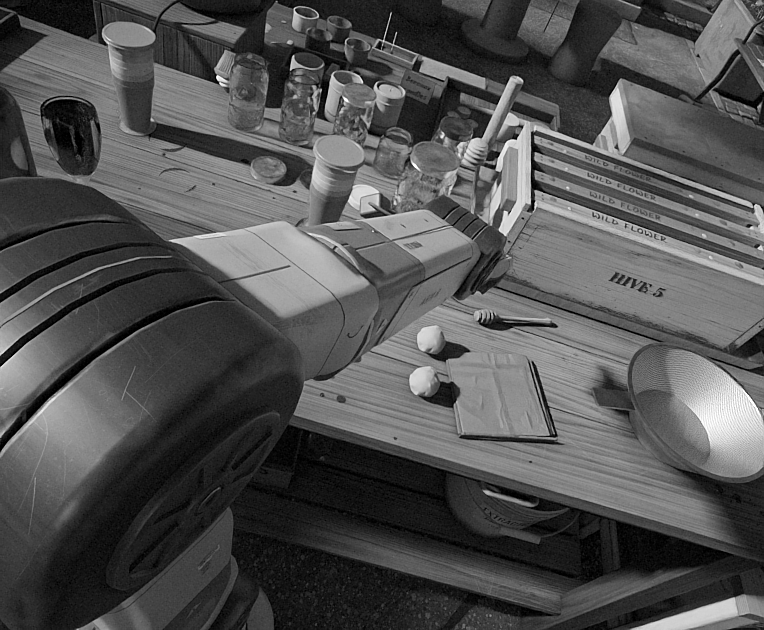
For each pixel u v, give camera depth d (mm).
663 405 929
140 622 246
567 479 793
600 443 849
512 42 3757
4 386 120
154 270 149
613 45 4519
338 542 1281
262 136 1098
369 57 1594
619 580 1145
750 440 866
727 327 1013
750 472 808
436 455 761
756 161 1398
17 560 115
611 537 1488
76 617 140
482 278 498
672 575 1006
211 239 217
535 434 813
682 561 993
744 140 1462
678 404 940
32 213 145
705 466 863
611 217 946
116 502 118
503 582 1325
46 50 1084
